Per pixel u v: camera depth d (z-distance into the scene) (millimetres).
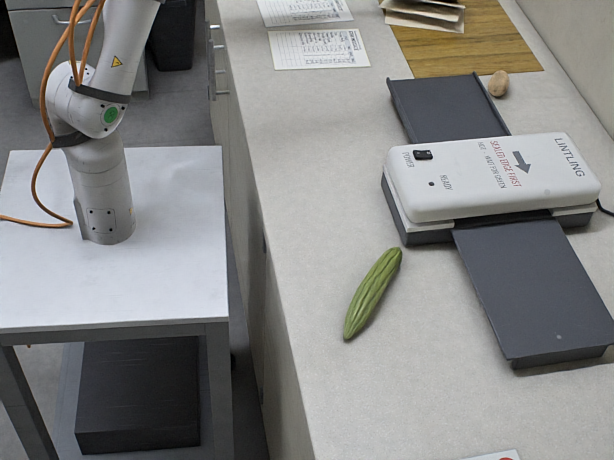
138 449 1677
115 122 1137
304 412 1023
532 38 1675
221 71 1877
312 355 1077
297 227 1243
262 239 1463
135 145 2689
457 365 1082
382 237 1241
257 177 1317
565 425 1028
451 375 1070
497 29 1687
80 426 1605
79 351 1846
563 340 1074
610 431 1026
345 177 1332
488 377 1072
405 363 1078
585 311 1113
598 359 1105
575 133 1458
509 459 982
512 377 1074
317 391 1038
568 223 1266
